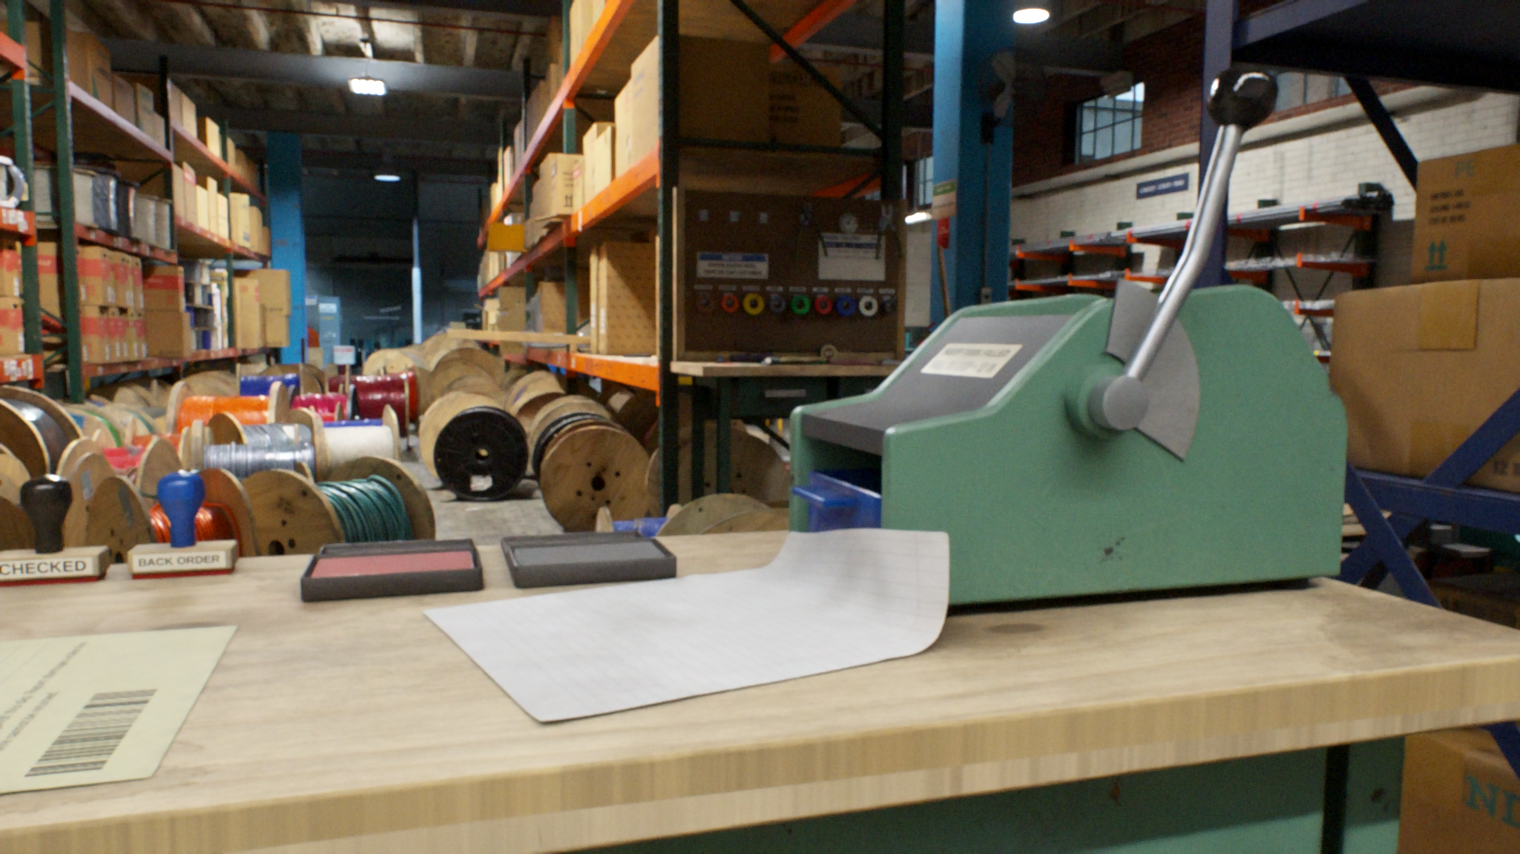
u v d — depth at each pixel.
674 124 4.277
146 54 12.689
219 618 0.615
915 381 0.749
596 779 0.415
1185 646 0.574
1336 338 0.895
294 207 16.437
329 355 20.915
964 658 0.549
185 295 10.813
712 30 5.802
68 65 7.369
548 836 0.412
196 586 0.692
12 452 4.951
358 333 23.817
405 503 3.966
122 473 4.516
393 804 0.393
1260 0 10.421
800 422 0.758
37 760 0.407
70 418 5.435
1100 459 0.643
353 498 3.791
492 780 0.403
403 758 0.414
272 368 10.713
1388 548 0.820
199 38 13.361
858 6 11.861
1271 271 10.307
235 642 0.568
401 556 0.724
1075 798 0.521
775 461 4.806
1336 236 9.609
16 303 6.412
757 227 4.308
